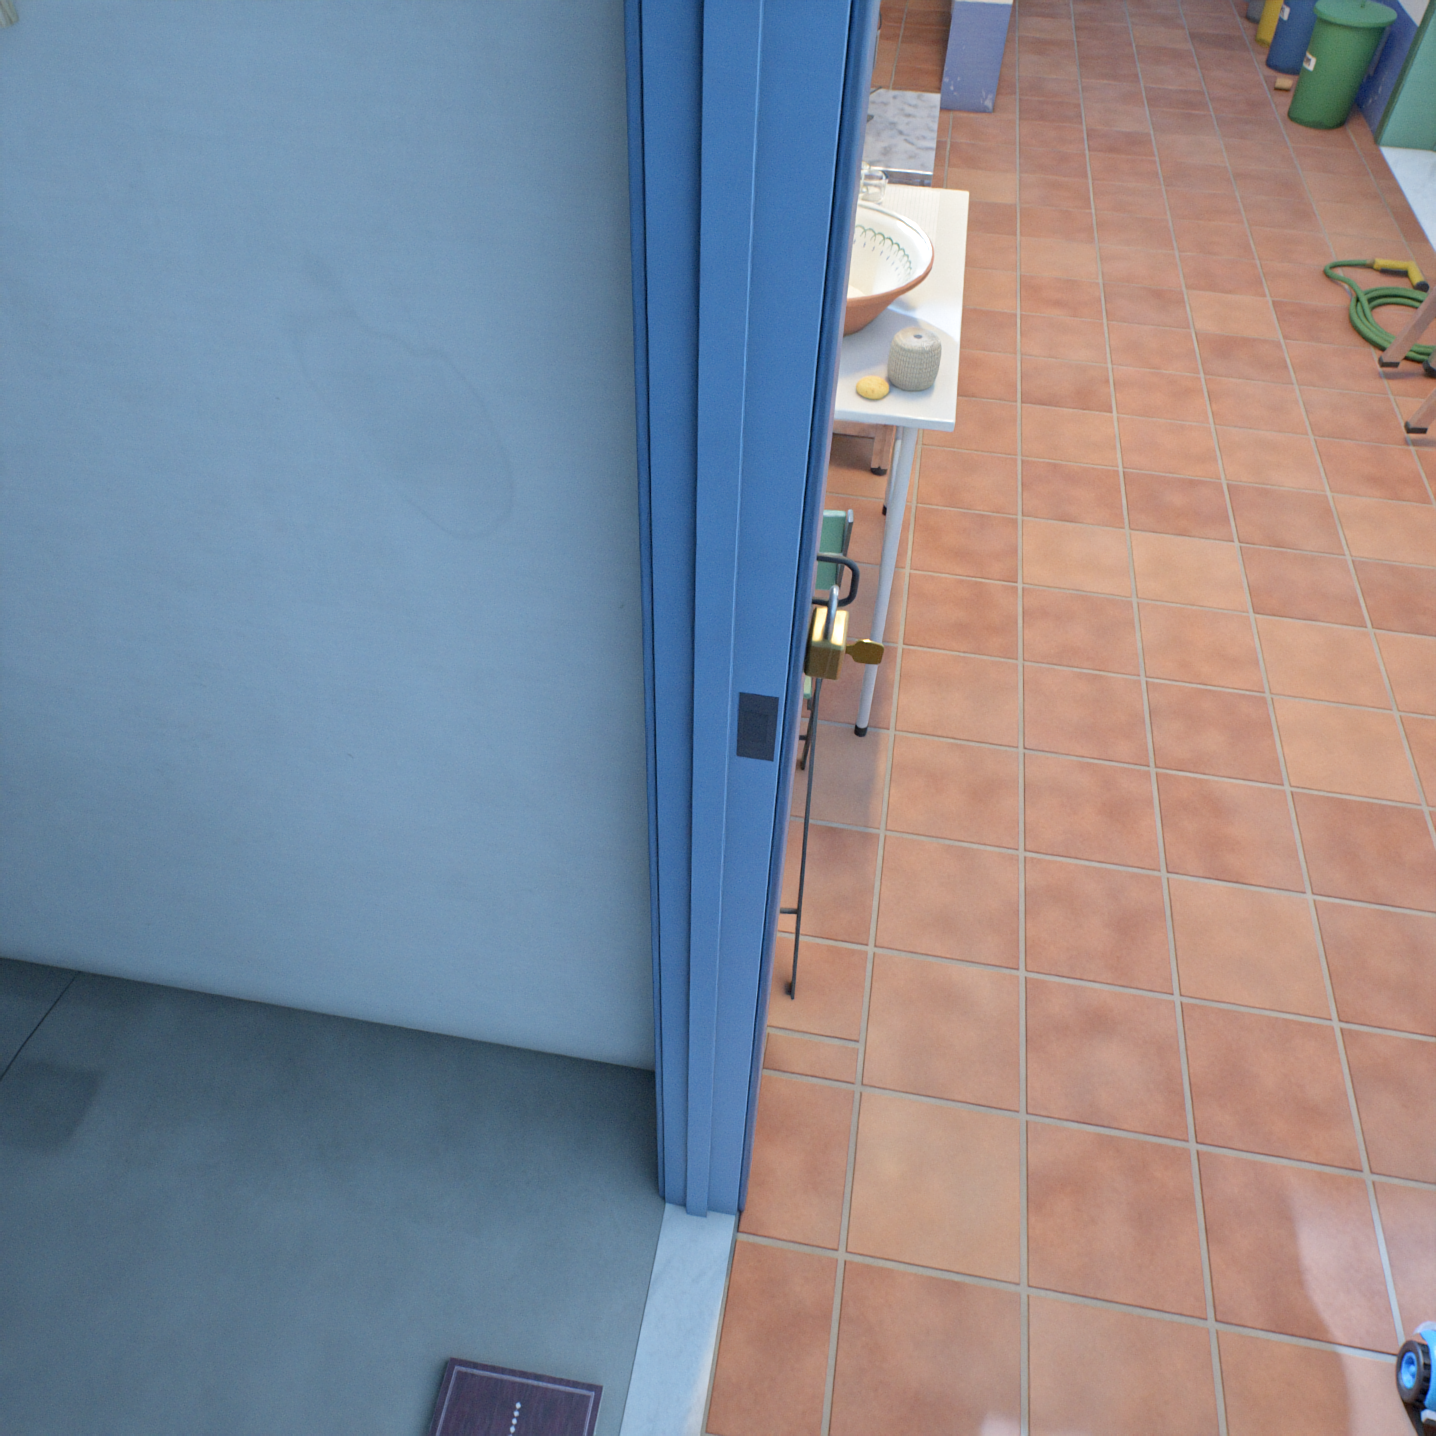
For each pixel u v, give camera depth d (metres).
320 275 0.914
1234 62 4.879
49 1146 1.678
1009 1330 1.542
